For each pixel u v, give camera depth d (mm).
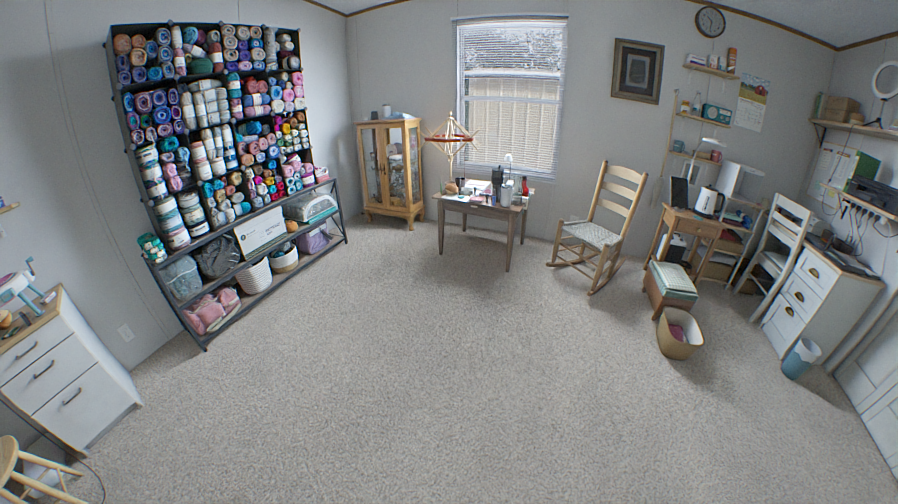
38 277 508
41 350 391
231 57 1099
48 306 467
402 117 2249
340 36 2180
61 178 582
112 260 914
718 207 1677
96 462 487
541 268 2095
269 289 1736
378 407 1109
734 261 1575
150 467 604
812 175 1070
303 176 1899
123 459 569
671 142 1666
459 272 2066
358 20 2136
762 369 961
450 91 2212
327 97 2301
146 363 1082
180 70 869
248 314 1596
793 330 906
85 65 534
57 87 443
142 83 724
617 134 1838
